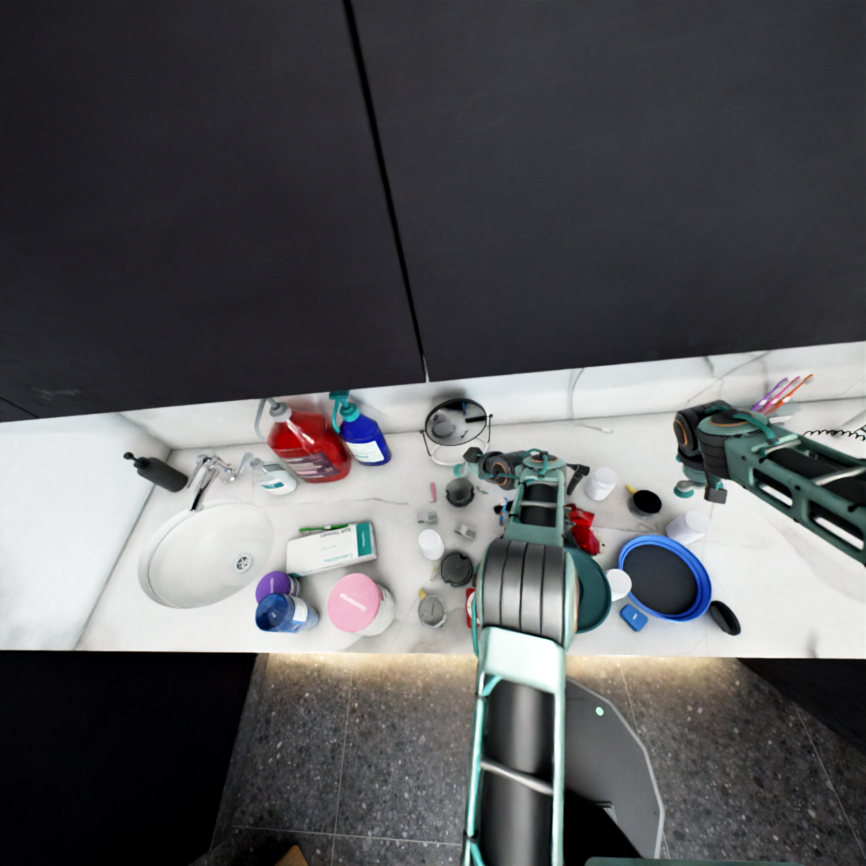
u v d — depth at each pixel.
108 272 0.273
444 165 0.211
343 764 1.393
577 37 0.167
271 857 1.278
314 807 1.336
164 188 0.223
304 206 0.231
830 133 0.197
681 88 0.182
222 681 1.366
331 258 0.262
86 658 0.906
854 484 0.323
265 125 0.196
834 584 0.712
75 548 0.892
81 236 0.249
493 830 0.281
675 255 0.257
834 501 0.313
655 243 0.250
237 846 1.308
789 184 0.218
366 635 0.790
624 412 0.997
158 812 1.068
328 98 0.186
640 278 0.273
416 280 0.276
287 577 0.833
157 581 1.005
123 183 0.221
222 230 0.245
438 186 0.221
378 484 1.004
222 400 0.411
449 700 1.456
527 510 0.457
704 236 0.245
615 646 0.710
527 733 0.292
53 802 0.817
